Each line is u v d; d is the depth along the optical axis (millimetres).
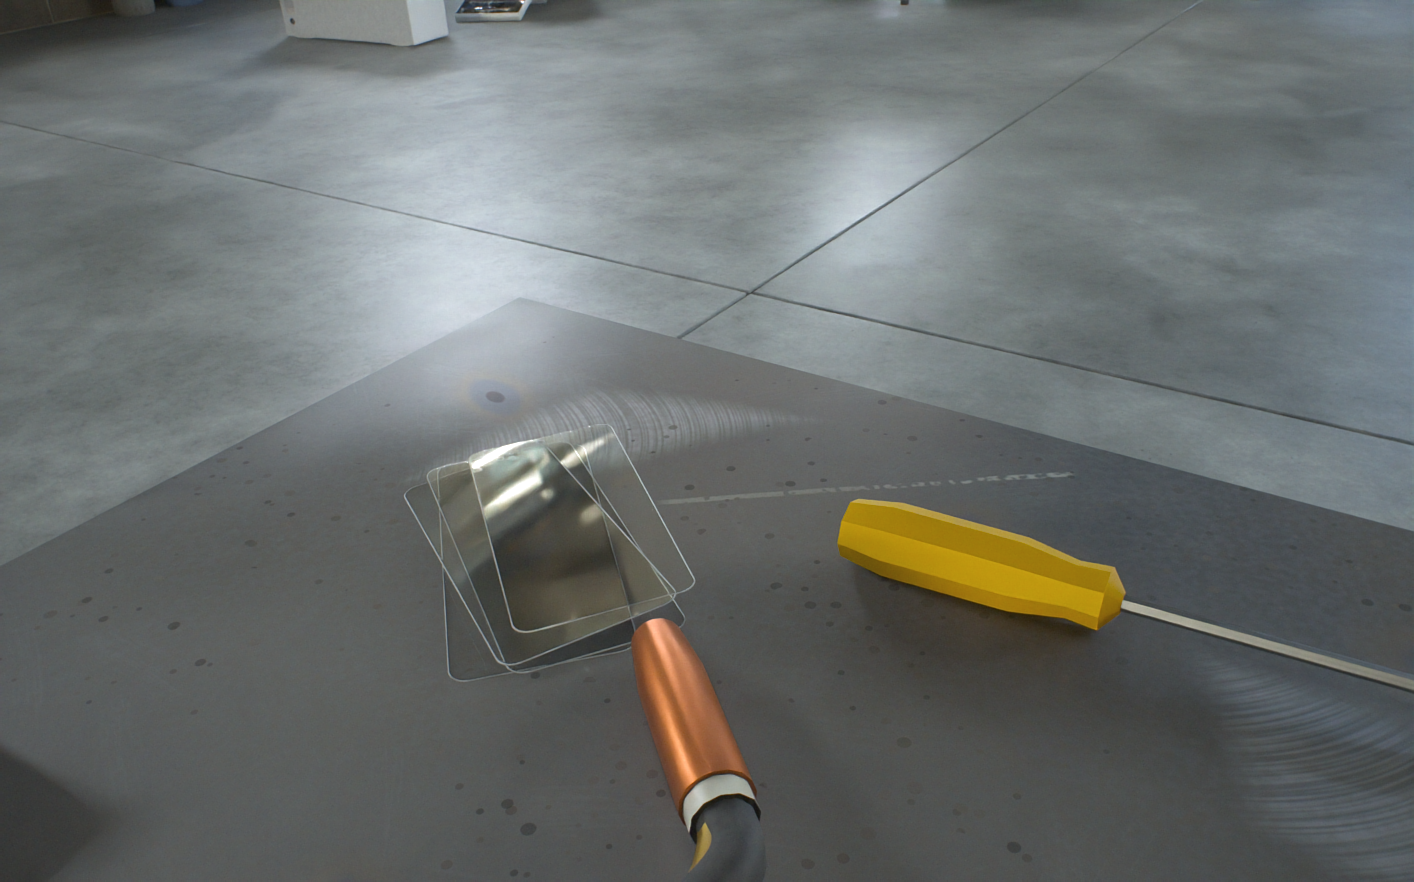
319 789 370
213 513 512
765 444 543
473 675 413
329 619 444
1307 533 465
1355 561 448
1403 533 462
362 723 395
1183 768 362
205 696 410
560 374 615
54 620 451
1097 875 329
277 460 550
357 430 572
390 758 380
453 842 349
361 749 384
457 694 405
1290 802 348
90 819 363
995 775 362
